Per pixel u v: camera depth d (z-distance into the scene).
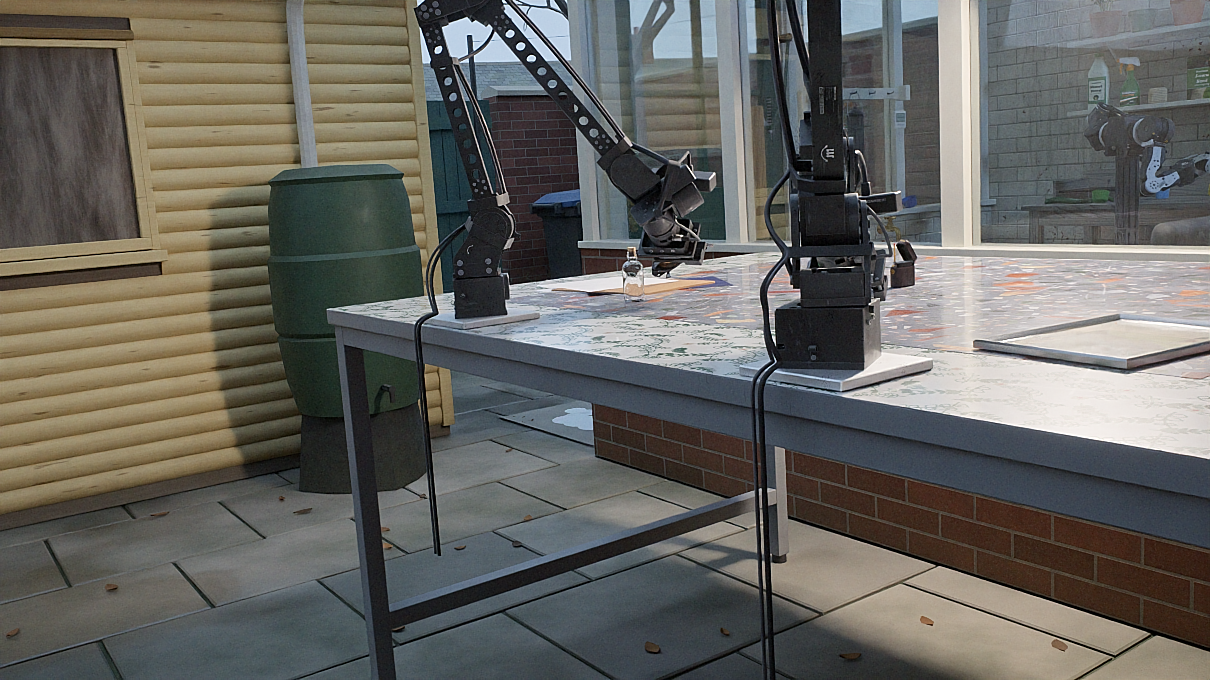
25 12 3.663
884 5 5.004
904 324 1.447
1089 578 2.517
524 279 8.548
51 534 3.691
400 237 3.923
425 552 3.255
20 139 3.682
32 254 3.708
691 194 1.749
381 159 4.483
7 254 3.663
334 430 3.952
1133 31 4.655
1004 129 5.398
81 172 3.804
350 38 4.343
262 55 4.139
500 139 8.307
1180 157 4.695
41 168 3.728
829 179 1.099
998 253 2.580
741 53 3.323
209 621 2.821
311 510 3.777
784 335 1.121
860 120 4.802
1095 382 1.014
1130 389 0.976
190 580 3.171
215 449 4.174
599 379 1.388
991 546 2.737
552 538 3.309
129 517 3.838
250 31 4.102
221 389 4.172
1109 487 0.823
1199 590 2.302
